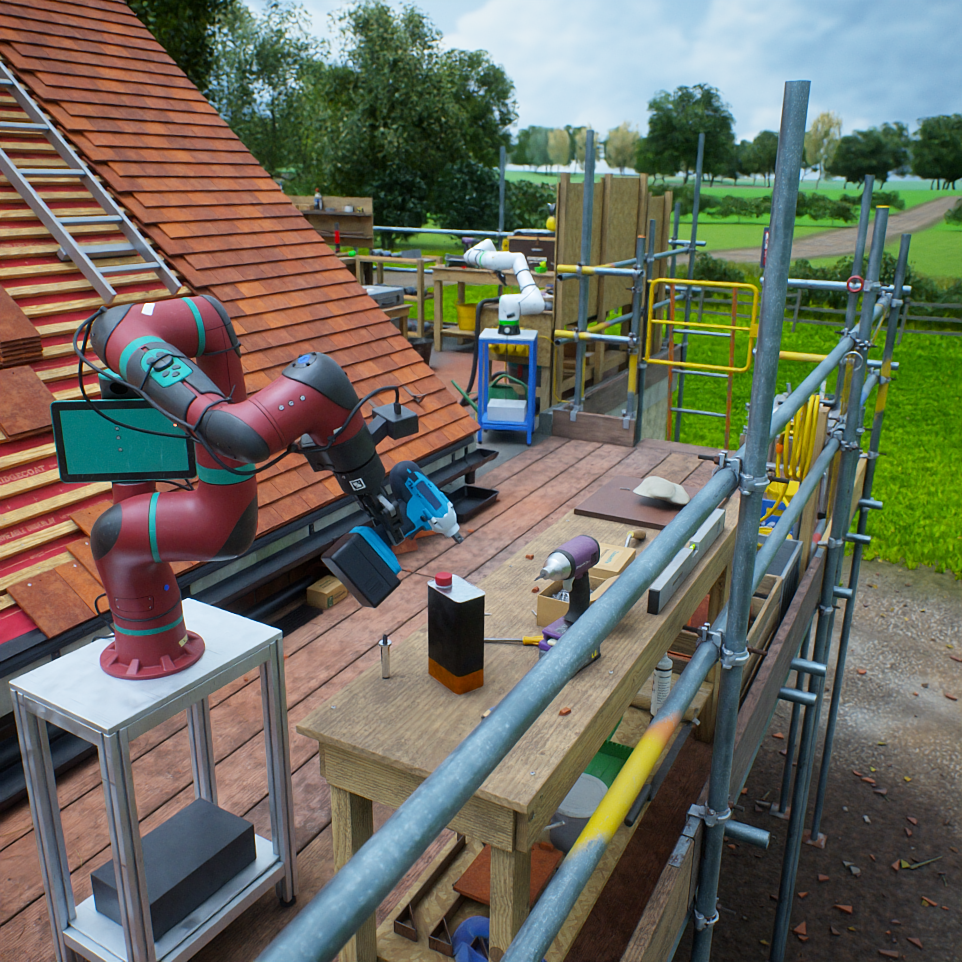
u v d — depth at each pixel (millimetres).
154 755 2830
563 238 6343
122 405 1733
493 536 4584
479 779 1005
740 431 15993
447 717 1630
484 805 1486
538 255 8803
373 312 5072
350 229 10046
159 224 4319
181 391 1310
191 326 1542
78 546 3019
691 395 18627
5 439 3112
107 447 1753
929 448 15116
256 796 2651
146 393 1369
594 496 2714
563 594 2016
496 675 1769
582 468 5673
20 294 3548
